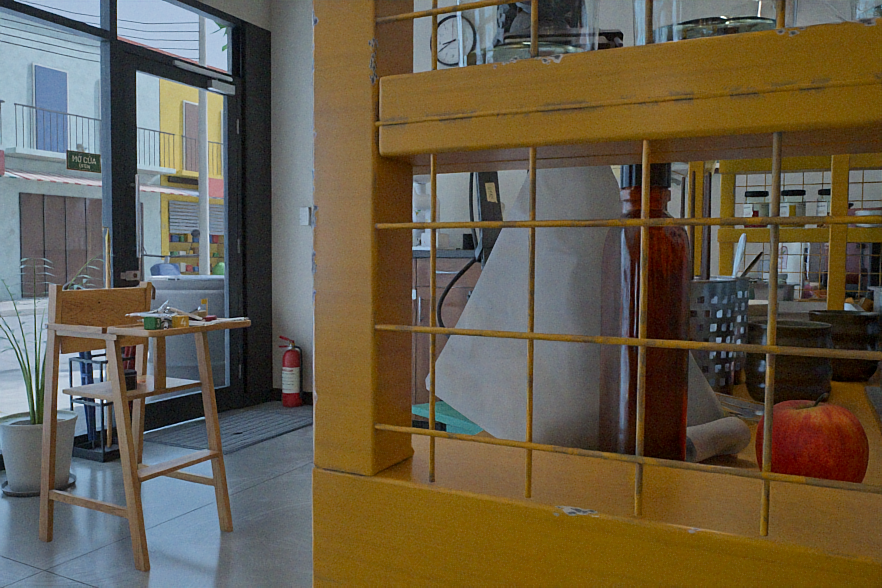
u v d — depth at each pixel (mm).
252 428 4211
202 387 2656
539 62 315
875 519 307
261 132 4882
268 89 4930
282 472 3379
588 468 382
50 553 2425
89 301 2548
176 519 2759
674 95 290
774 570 282
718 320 748
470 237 4216
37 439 2986
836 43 264
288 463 3527
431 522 351
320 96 369
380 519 364
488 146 329
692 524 301
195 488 3132
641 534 305
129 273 3963
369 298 361
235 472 3371
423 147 343
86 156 3702
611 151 331
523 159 365
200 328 2357
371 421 364
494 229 1087
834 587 273
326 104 367
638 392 306
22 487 3009
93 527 2665
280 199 4962
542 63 315
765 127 276
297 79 4850
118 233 3889
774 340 281
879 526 298
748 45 277
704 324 744
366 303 362
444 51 4327
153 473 2359
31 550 2447
